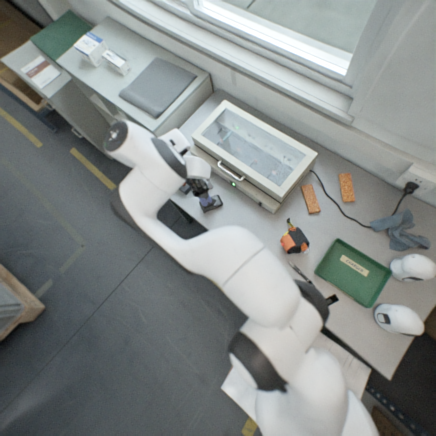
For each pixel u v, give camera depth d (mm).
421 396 1434
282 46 992
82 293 1882
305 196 1053
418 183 868
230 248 444
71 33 1705
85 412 1626
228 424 1487
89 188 2192
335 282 935
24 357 1794
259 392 685
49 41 1703
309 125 1105
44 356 1773
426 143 816
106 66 1425
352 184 1055
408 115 781
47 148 2421
